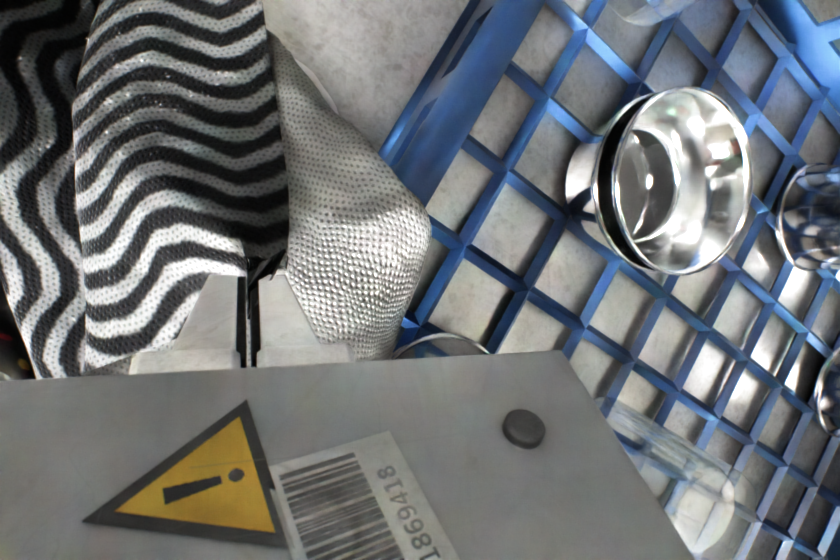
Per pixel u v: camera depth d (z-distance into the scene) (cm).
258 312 12.3
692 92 24.8
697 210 28.5
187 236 14.3
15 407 6.5
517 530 6.4
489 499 6.7
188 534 5.7
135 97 15.8
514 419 7.6
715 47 32.9
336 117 16.0
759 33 33.5
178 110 15.8
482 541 6.3
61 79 17.2
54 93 16.9
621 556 6.4
